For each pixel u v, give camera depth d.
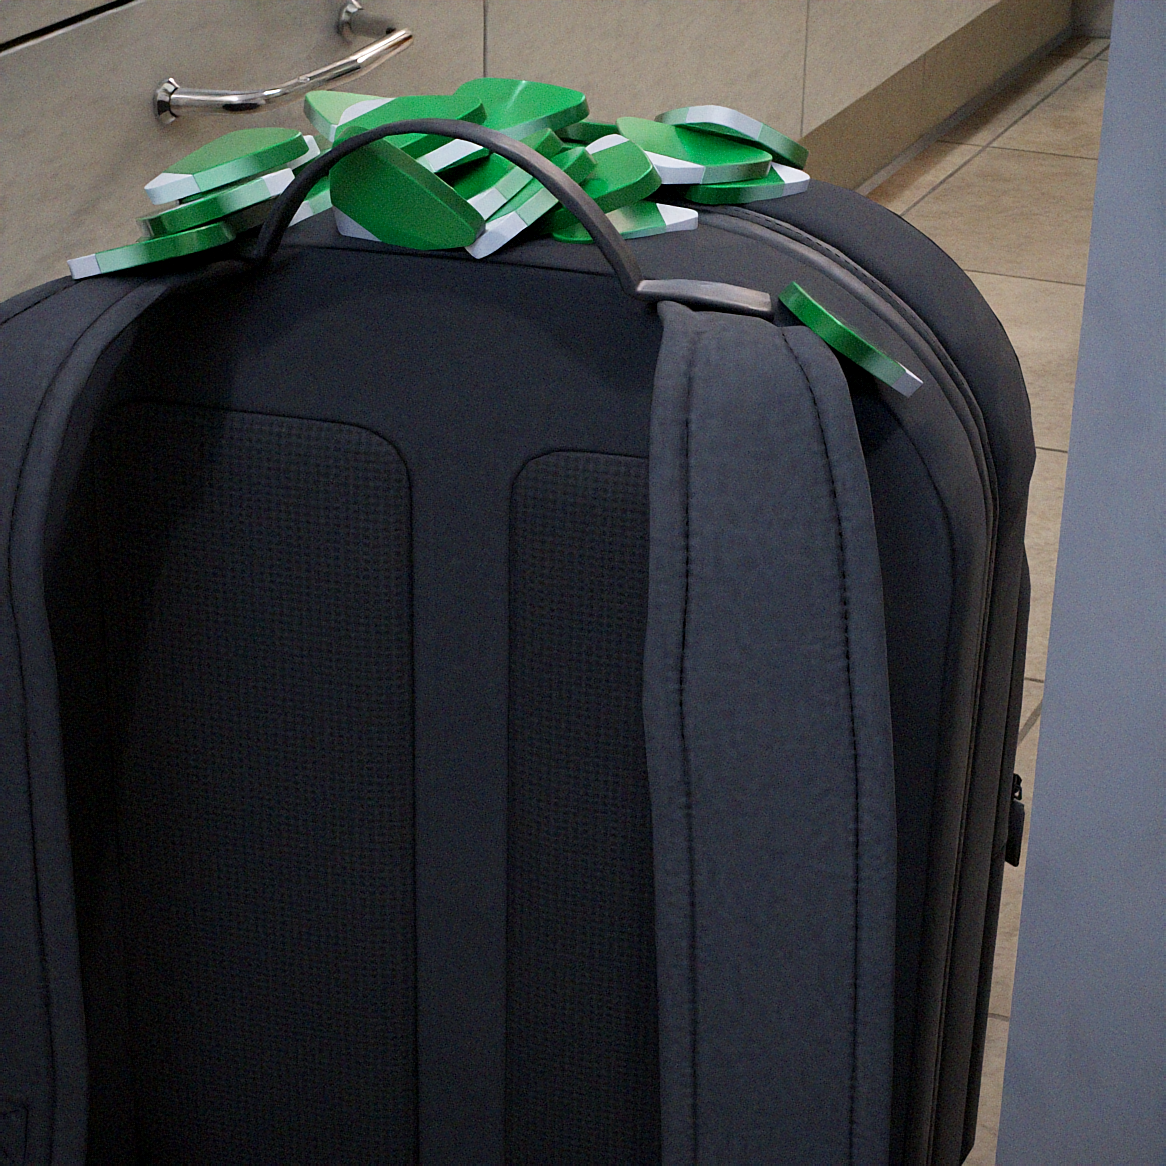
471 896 1.002
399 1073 1.039
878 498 0.903
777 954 0.878
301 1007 1.033
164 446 0.948
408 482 0.936
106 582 0.980
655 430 0.830
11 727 0.886
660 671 0.846
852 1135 0.895
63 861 0.910
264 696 0.979
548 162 0.862
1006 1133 0.718
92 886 1.044
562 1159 1.033
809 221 0.963
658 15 1.737
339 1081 1.044
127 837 1.025
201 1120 1.070
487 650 0.957
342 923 1.012
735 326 0.852
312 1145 1.061
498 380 0.913
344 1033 1.034
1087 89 2.695
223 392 0.941
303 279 0.916
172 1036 1.055
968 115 2.609
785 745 0.854
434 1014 1.029
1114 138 0.600
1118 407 0.613
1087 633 0.641
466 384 0.916
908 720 0.928
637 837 0.965
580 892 0.980
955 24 2.285
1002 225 2.319
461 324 0.908
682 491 0.833
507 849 0.990
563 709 0.951
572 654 0.941
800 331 0.855
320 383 0.930
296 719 0.980
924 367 0.931
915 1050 0.986
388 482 0.934
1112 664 0.631
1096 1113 0.667
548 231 0.912
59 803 0.897
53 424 0.836
